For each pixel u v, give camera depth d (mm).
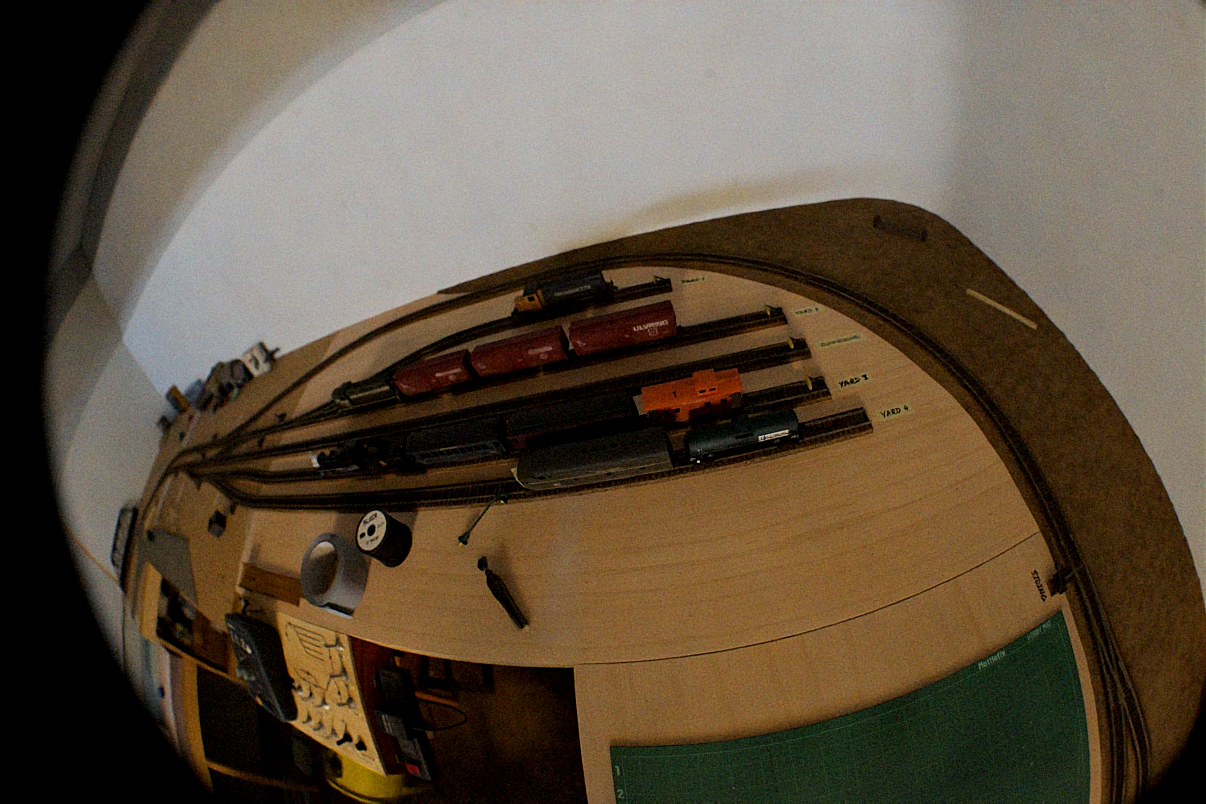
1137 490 249
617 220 788
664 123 660
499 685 1023
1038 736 131
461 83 535
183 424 772
